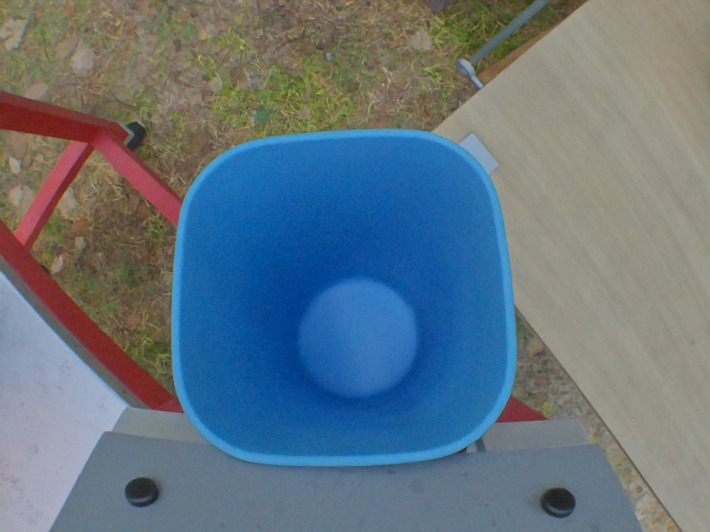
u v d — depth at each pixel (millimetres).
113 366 291
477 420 82
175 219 740
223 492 75
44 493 279
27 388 267
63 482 277
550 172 238
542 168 238
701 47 227
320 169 106
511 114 234
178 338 86
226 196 103
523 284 246
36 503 281
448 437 83
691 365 255
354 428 108
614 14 225
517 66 231
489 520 71
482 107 234
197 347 93
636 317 250
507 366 82
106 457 79
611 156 237
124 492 72
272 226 127
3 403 269
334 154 100
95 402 268
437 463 83
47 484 278
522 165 238
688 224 242
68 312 294
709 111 233
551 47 229
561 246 244
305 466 82
